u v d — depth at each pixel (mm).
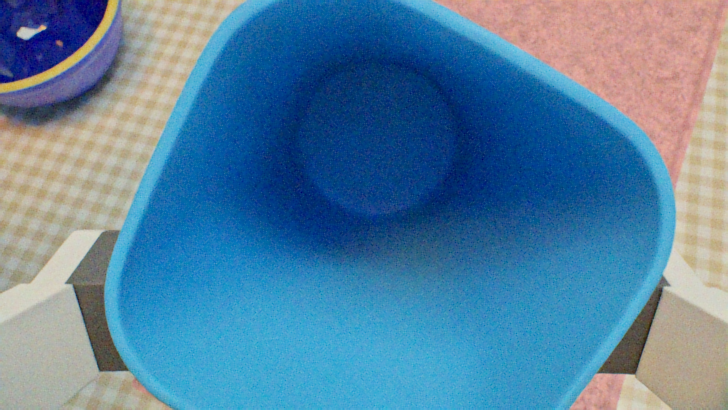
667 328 85
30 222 435
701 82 444
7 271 419
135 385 373
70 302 85
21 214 439
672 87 444
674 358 85
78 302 86
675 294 82
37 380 83
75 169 453
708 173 416
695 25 468
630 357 91
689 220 401
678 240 395
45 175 452
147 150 456
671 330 84
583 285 86
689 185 413
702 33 464
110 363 93
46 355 83
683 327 82
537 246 103
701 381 82
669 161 417
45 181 450
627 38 467
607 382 355
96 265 88
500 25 481
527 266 104
